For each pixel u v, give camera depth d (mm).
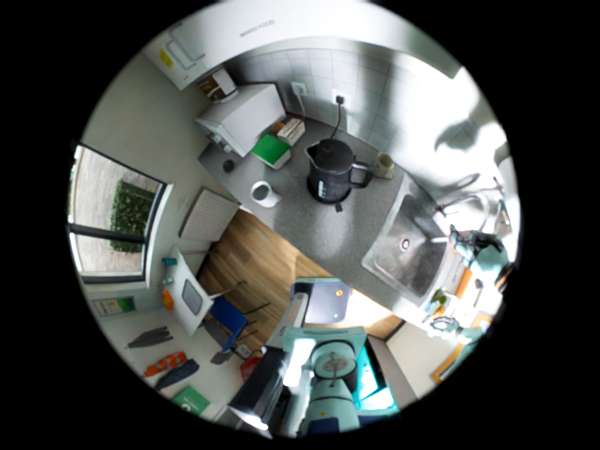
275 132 585
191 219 938
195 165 791
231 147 559
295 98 518
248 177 613
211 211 1133
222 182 647
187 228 935
